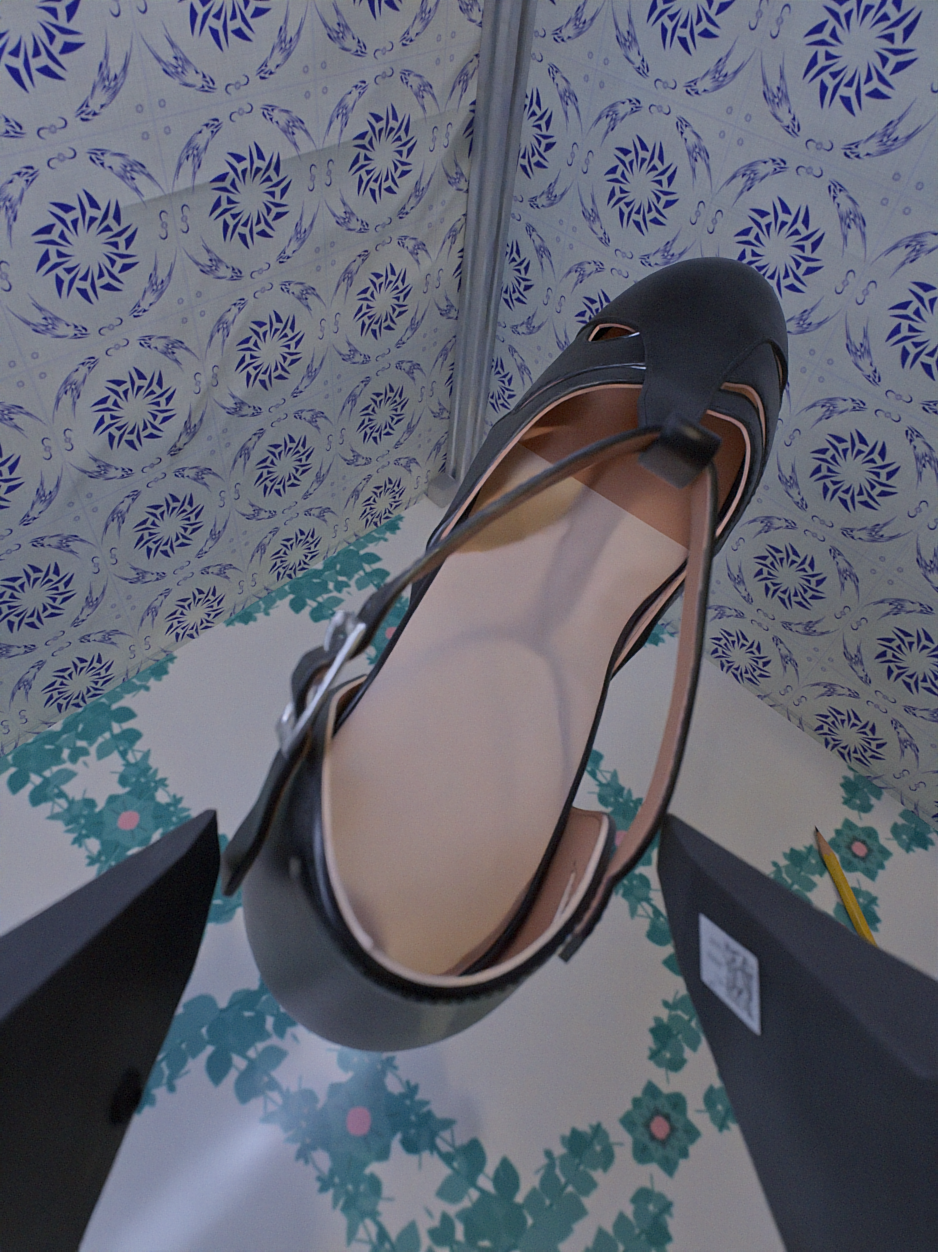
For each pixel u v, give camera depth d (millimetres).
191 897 109
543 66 416
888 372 371
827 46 321
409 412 561
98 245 336
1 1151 72
